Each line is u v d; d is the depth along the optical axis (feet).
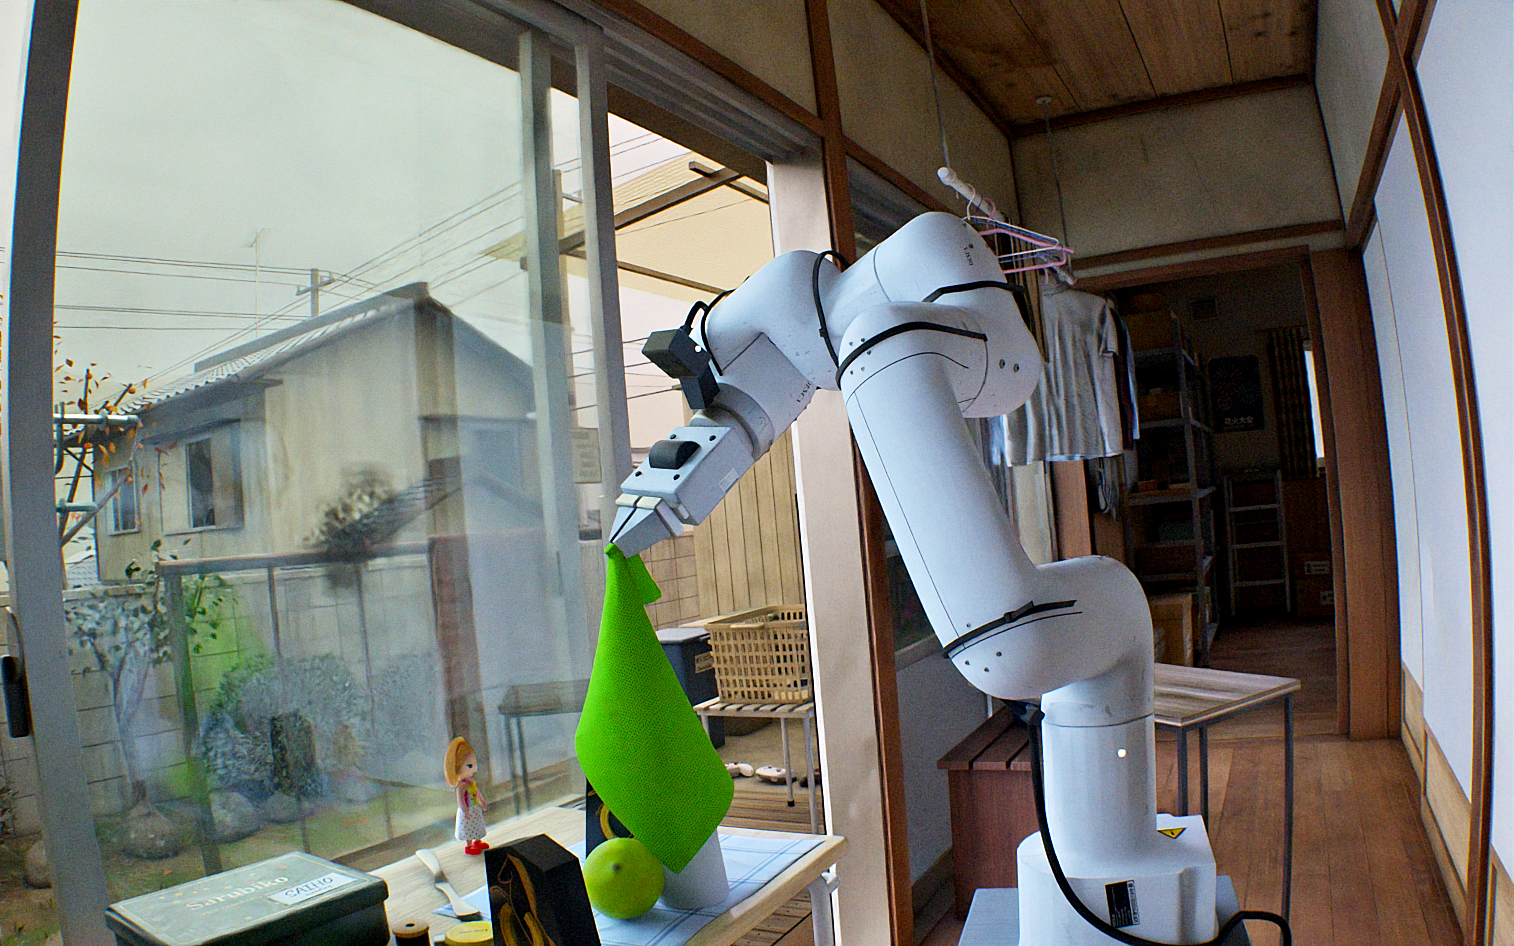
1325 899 6.271
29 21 2.201
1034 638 1.835
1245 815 8.433
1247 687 4.926
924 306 2.139
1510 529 4.165
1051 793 2.120
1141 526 18.412
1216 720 4.666
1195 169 10.928
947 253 2.326
